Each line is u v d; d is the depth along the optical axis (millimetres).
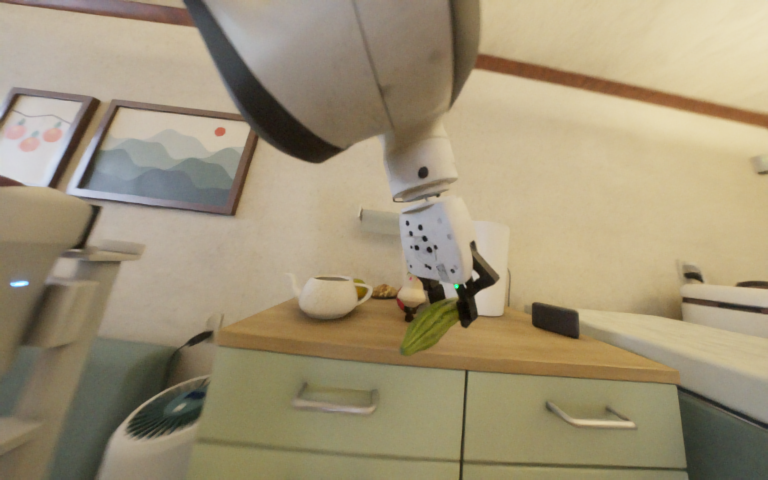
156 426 381
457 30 80
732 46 729
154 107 752
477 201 798
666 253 817
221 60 89
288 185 755
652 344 326
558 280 758
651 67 846
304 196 751
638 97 965
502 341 310
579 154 883
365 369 239
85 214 240
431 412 235
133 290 644
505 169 837
